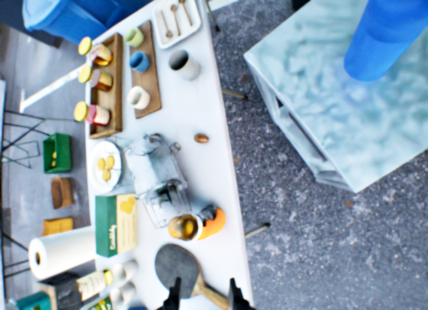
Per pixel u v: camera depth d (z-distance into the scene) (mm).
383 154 365
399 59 362
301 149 989
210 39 600
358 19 399
